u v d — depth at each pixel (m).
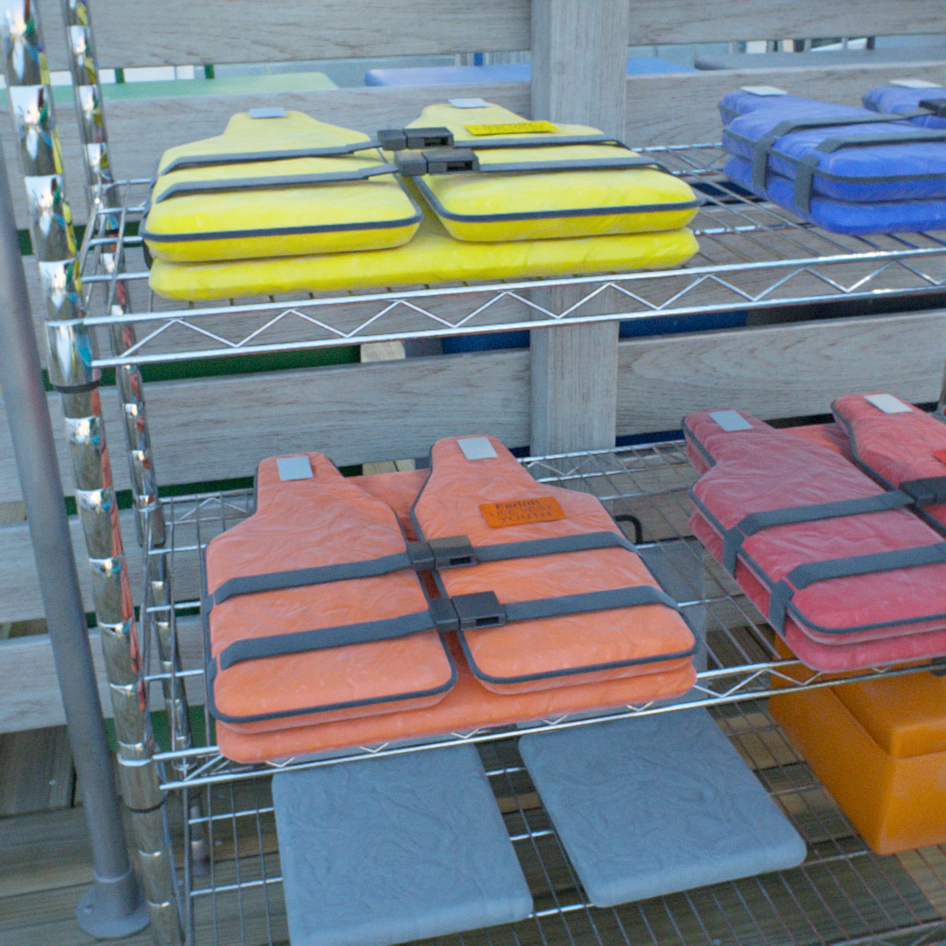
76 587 1.211
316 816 1.250
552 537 1.030
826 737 1.301
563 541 1.023
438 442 1.241
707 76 1.317
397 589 0.971
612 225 0.788
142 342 0.749
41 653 1.418
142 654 0.993
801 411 1.518
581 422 1.364
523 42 1.259
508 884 1.158
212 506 1.393
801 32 1.321
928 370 1.536
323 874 1.175
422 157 0.797
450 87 1.261
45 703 1.446
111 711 1.470
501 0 1.237
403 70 1.715
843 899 1.388
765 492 1.113
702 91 1.323
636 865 1.178
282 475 1.157
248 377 1.342
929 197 0.897
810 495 1.102
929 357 1.528
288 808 1.262
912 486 1.084
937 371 1.539
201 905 1.397
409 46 1.235
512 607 0.927
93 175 1.095
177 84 1.622
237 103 1.220
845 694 1.249
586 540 1.024
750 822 1.230
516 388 1.417
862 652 0.944
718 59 1.772
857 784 1.244
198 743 1.623
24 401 1.114
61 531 1.179
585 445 1.377
